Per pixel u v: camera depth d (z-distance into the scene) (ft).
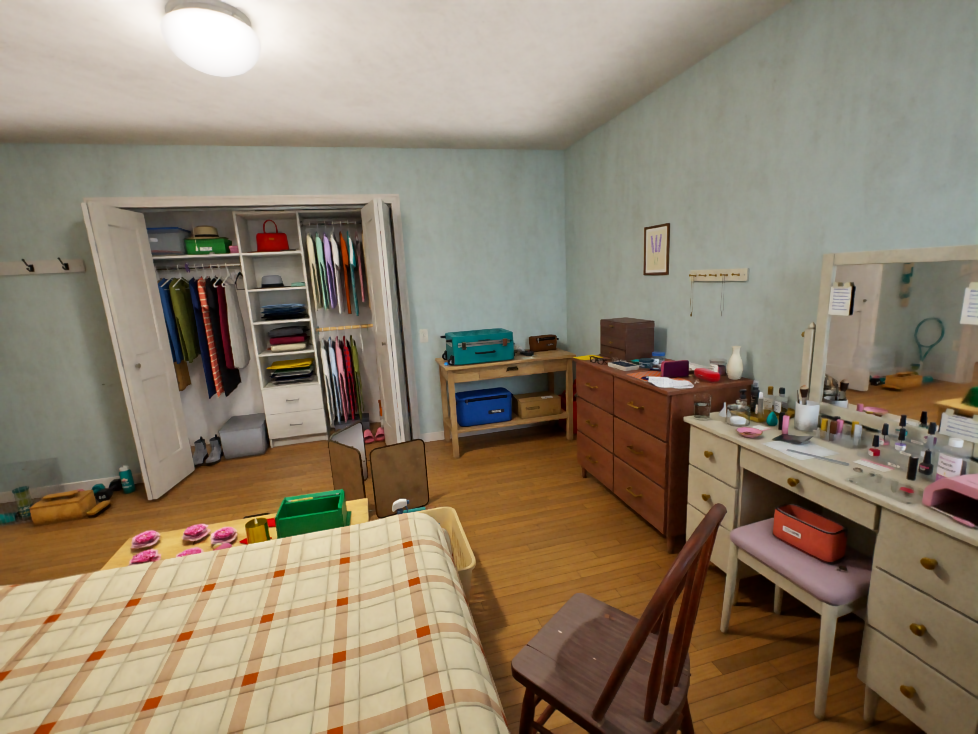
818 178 5.894
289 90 7.842
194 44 5.349
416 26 6.081
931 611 3.855
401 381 12.244
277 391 13.156
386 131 10.281
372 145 11.277
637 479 7.960
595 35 6.580
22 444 10.706
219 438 12.962
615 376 8.310
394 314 11.731
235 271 12.560
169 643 3.654
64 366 10.631
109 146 10.080
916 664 4.011
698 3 5.918
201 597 4.178
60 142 9.787
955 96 4.495
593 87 8.459
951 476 4.106
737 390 7.185
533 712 3.824
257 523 5.421
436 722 2.826
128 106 8.125
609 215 10.801
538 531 8.349
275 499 10.197
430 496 9.925
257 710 3.030
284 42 6.292
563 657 3.916
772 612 6.121
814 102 5.840
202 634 3.729
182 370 13.031
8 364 10.347
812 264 6.094
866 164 5.331
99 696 3.206
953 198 4.593
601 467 9.214
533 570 7.264
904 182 4.984
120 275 9.809
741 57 6.821
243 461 12.553
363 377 14.982
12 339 10.280
